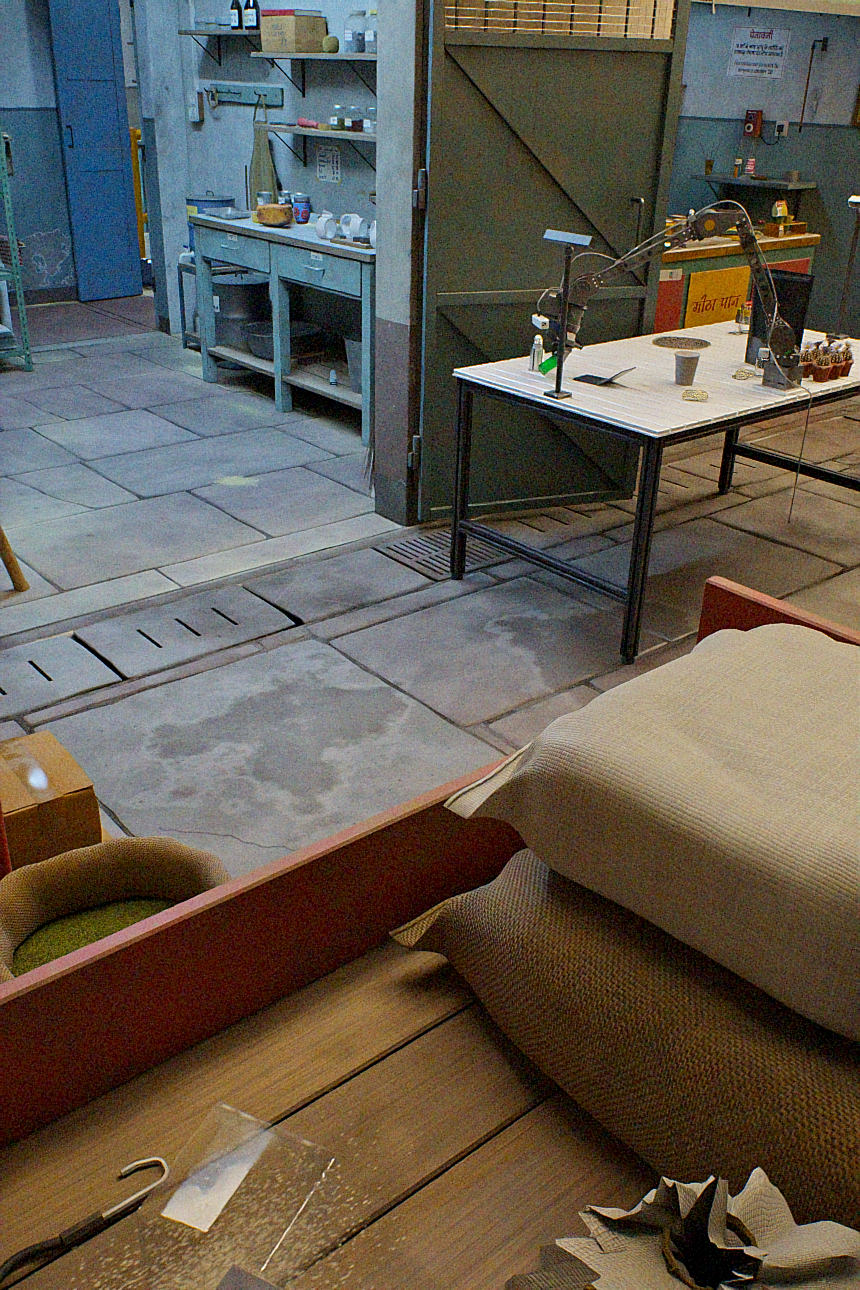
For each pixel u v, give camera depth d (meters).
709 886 0.887
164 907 1.790
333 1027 1.132
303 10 5.435
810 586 3.917
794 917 0.842
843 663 1.103
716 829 0.880
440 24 3.532
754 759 0.952
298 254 5.177
